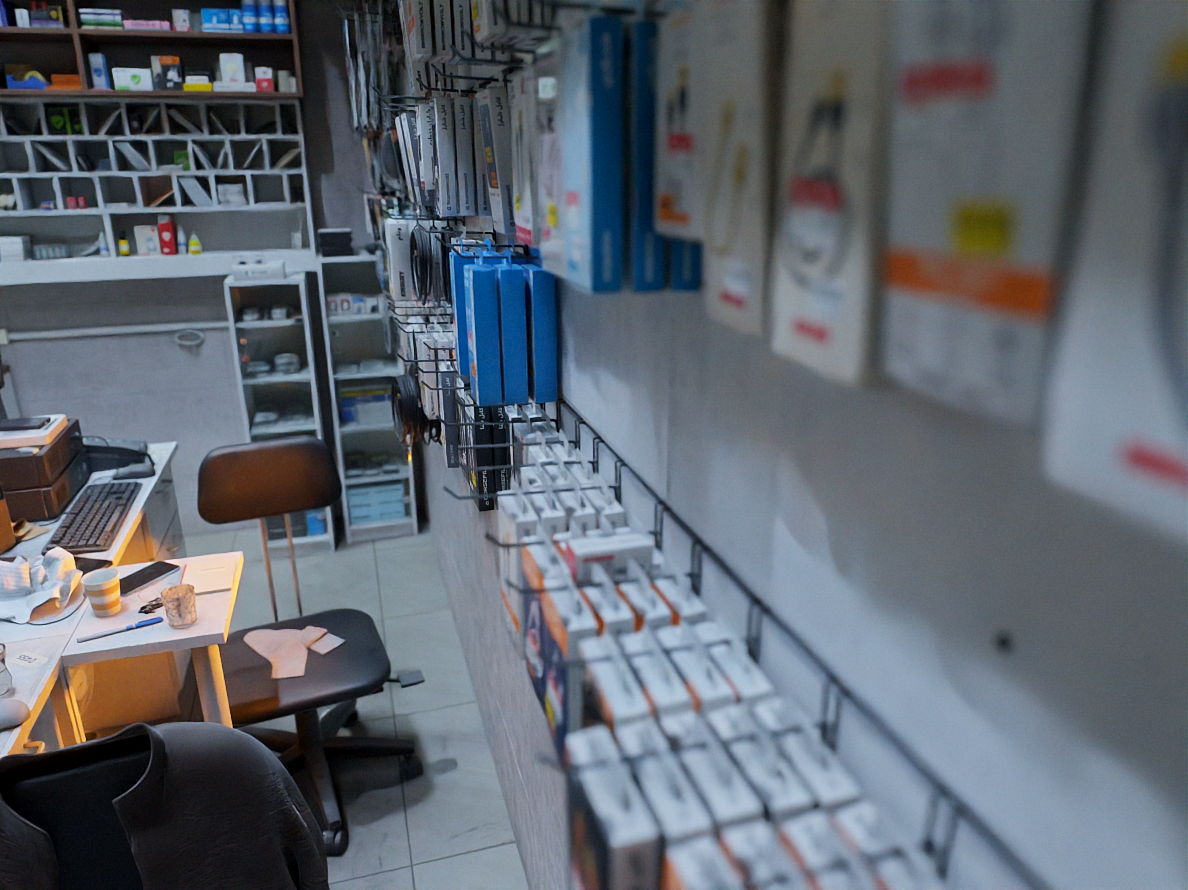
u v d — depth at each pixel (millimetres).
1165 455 207
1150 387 209
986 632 352
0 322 3309
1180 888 274
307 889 1180
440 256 1607
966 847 377
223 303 3531
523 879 1962
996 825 357
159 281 3433
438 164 1145
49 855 994
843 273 327
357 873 1979
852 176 315
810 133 342
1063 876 323
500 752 2188
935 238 279
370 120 3483
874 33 294
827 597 473
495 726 2234
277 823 1125
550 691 672
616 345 801
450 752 2388
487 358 980
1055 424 240
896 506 403
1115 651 290
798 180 354
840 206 324
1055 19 219
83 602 1705
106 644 1555
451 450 1373
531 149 804
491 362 982
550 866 1624
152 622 1620
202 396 3619
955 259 272
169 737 1049
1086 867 311
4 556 1907
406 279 1749
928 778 406
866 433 421
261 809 1094
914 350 300
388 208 2929
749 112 379
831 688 477
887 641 421
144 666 2460
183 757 1045
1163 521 210
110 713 2473
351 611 2322
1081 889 314
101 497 2188
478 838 2081
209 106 3291
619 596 660
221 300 3525
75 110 3164
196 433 3658
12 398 3363
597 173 533
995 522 340
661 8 617
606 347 832
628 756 447
